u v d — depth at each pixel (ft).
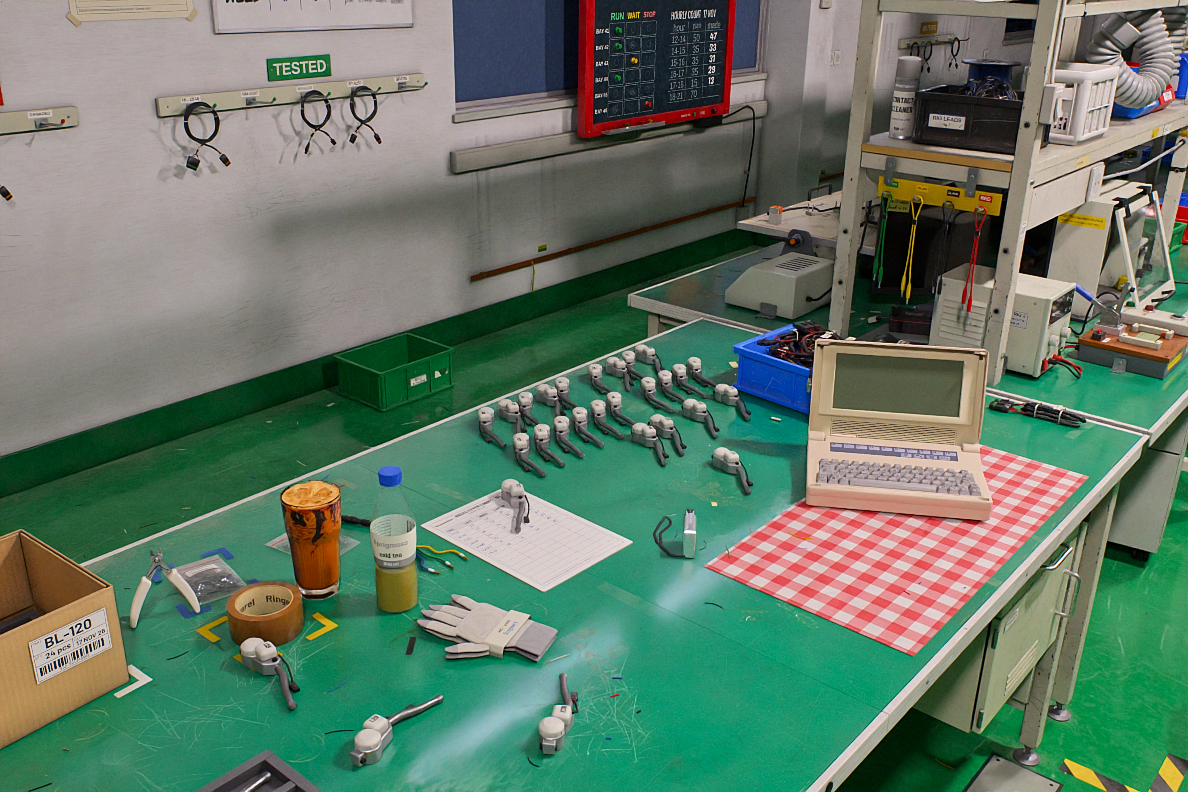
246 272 13.563
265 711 4.683
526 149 16.607
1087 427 7.638
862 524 6.285
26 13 10.868
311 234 14.158
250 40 12.794
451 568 5.777
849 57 23.681
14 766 4.347
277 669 4.872
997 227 9.577
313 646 5.119
